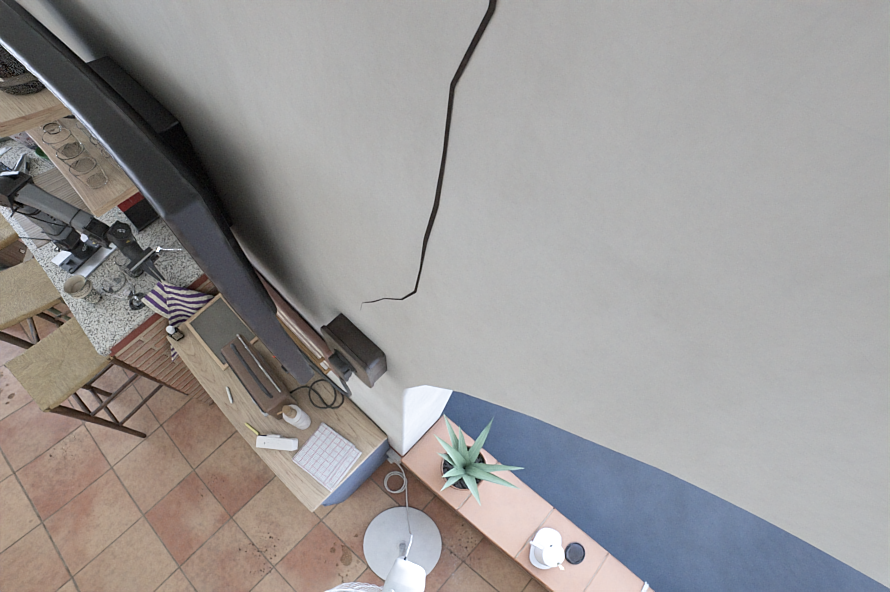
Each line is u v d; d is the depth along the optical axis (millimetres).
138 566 1615
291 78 187
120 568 1607
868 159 62
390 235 231
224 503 1784
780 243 81
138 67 410
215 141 374
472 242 177
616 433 199
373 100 155
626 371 158
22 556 1611
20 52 306
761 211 79
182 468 1837
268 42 178
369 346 449
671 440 166
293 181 286
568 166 113
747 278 92
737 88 68
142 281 1332
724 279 98
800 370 97
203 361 1318
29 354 1413
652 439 177
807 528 138
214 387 1280
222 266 310
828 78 59
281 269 572
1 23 321
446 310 247
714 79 70
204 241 277
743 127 71
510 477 1520
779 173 72
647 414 167
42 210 1034
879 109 58
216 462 1873
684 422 151
